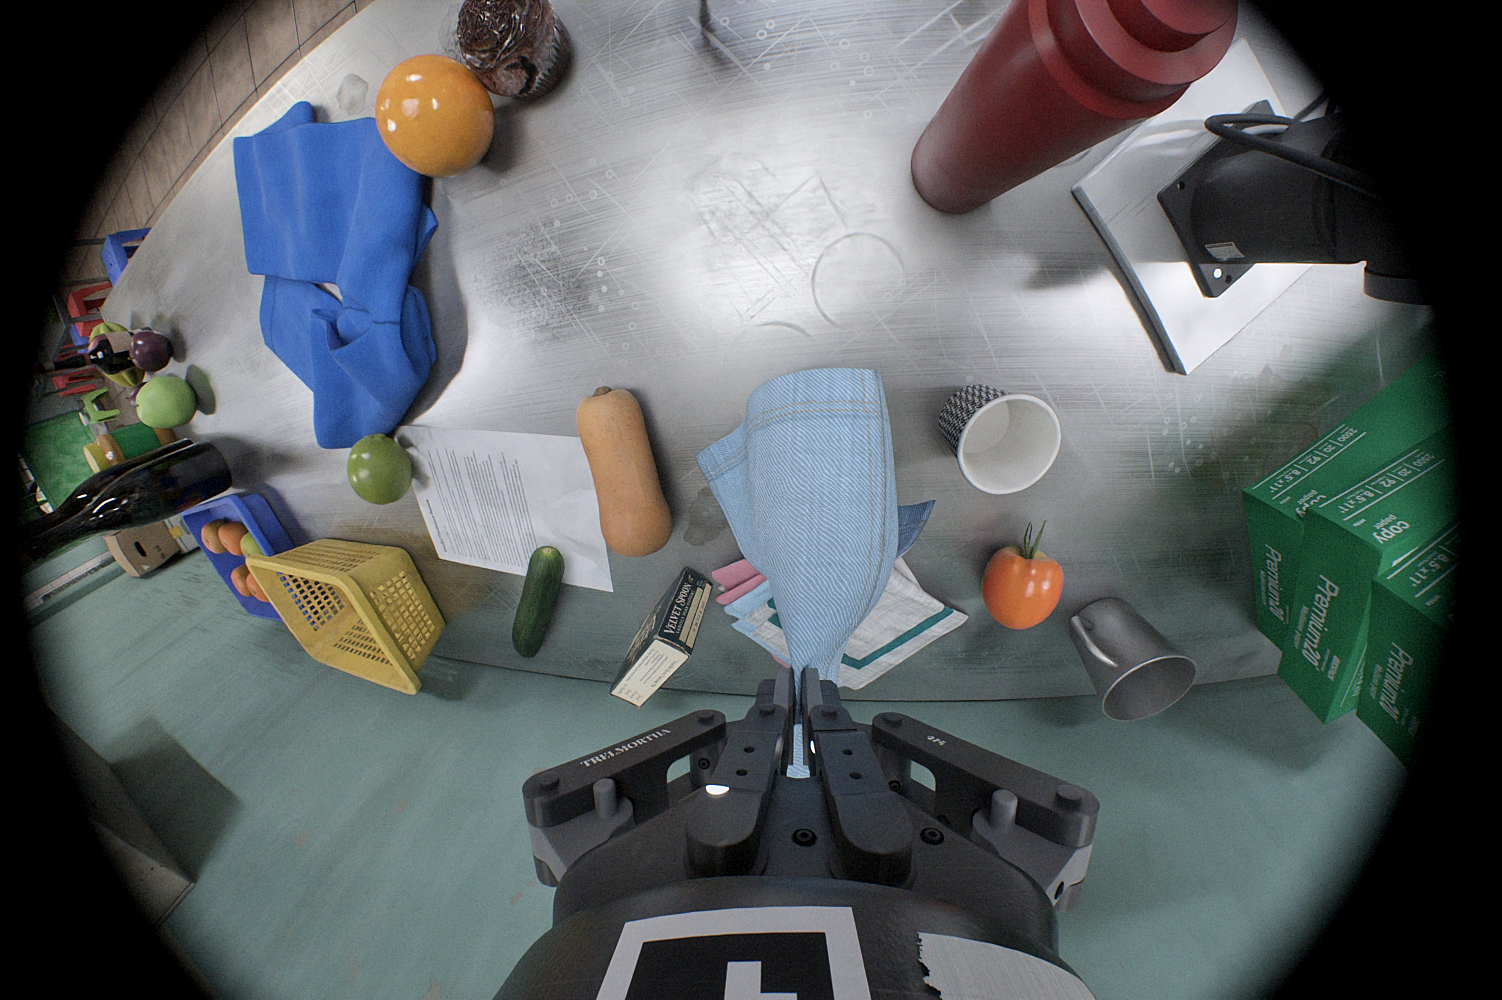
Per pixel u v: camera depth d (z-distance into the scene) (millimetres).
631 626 424
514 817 353
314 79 198
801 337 258
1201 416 224
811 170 208
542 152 221
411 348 284
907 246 220
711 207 227
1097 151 169
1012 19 73
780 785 81
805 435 175
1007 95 91
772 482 183
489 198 240
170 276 306
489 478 360
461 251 261
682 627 311
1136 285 194
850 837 55
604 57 188
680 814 72
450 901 276
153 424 344
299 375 338
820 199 216
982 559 313
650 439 313
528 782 79
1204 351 197
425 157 183
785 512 173
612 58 188
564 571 401
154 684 510
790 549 167
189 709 461
